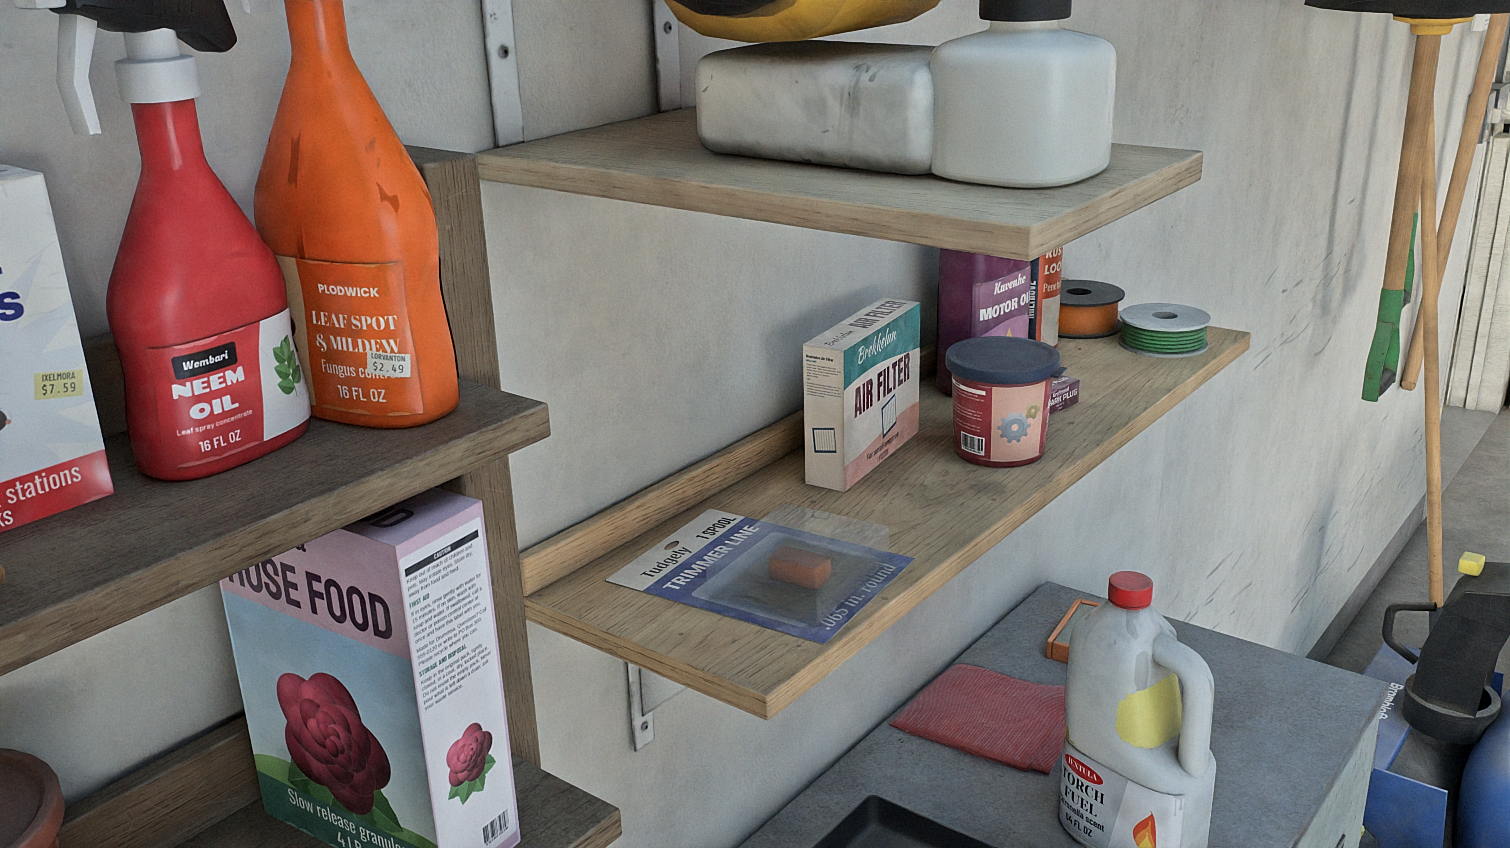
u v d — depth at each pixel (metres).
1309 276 2.470
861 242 1.259
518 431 0.708
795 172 0.775
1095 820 1.247
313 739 0.745
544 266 0.944
